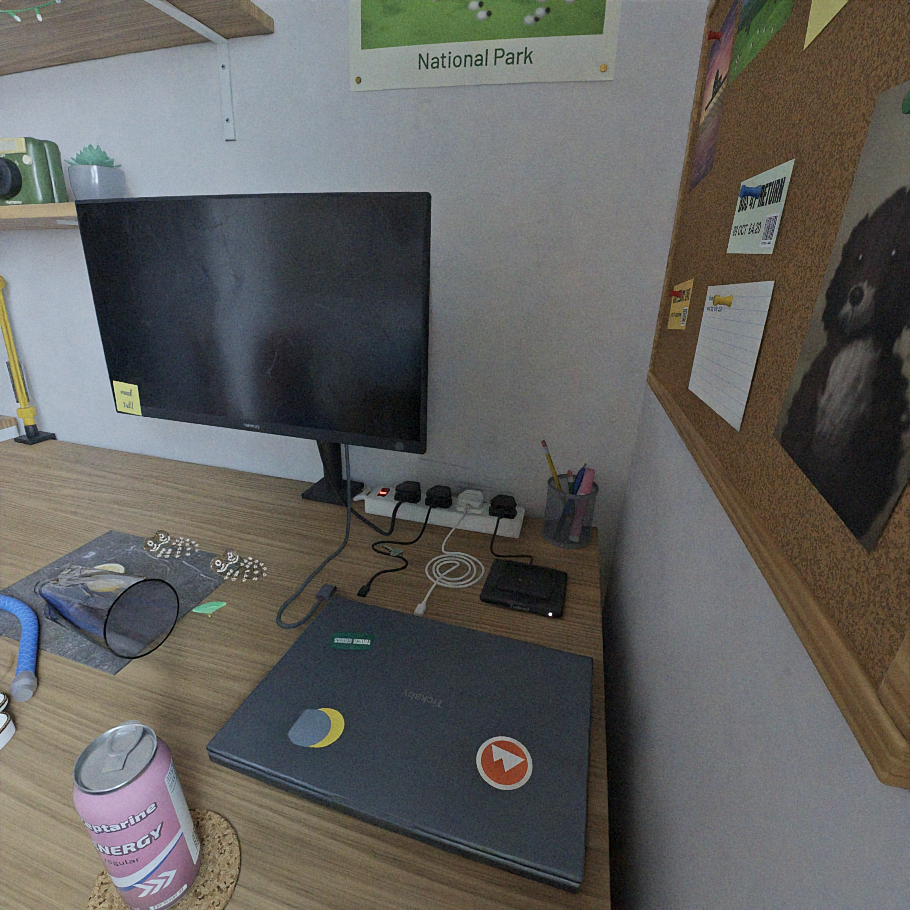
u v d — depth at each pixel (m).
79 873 0.310
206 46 0.736
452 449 0.873
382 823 0.349
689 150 0.534
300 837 0.345
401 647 0.507
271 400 0.659
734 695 0.265
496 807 0.353
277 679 0.458
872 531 0.150
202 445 1.023
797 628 0.183
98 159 0.721
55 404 1.101
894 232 0.155
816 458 0.192
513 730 0.417
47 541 0.697
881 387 0.155
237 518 0.794
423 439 0.622
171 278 0.633
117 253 0.642
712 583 0.329
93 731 0.414
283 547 0.719
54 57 0.772
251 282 0.605
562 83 0.638
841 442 0.175
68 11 0.624
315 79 0.714
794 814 0.186
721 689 0.285
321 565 0.671
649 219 0.669
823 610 0.172
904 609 0.132
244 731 0.403
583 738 0.412
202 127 0.784
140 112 0.802
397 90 0.692
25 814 0.342
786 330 0.237
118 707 0.440
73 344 1.022
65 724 0.418
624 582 0.702
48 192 0.762
